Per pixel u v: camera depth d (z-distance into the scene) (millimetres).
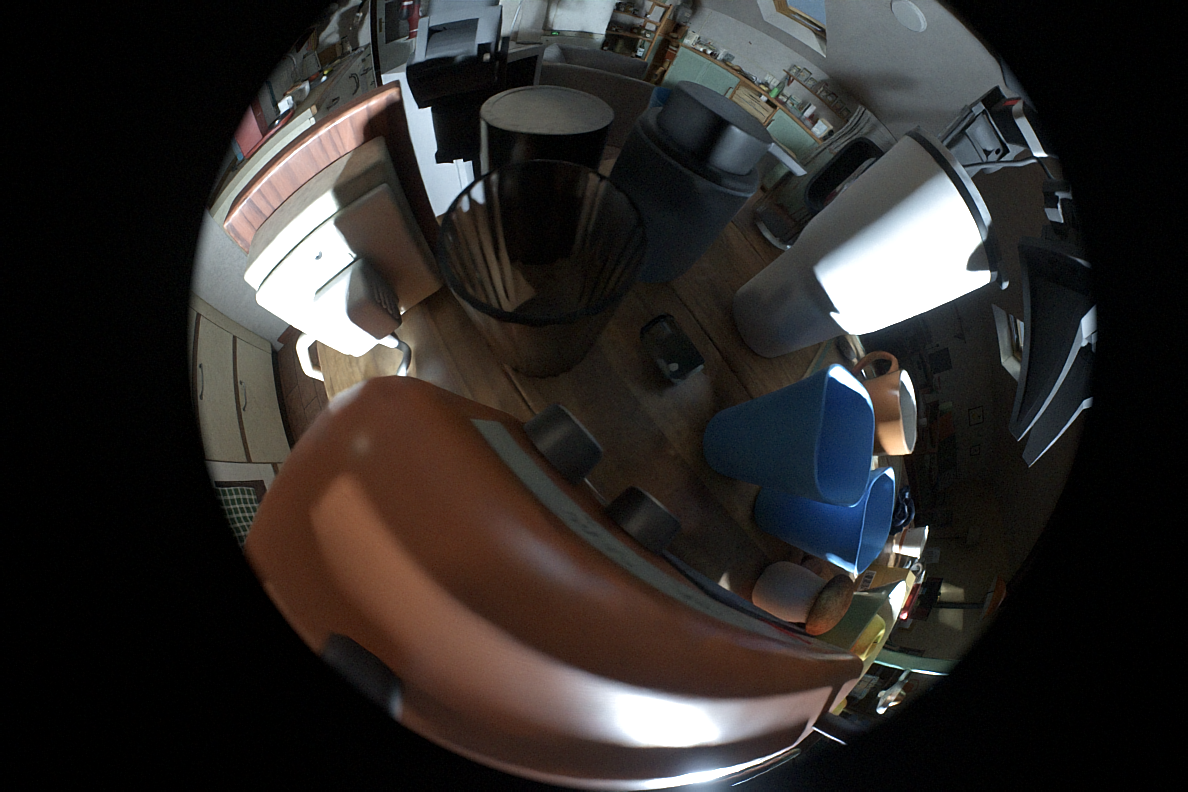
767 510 147
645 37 1631
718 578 135
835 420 121
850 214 100
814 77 1319
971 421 1308
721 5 1108
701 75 1794
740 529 155
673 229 126
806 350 244
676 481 153
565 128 85
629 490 90
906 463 1744
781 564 140
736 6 999
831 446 117
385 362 109
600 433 148
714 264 230
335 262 51
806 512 115
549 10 758
